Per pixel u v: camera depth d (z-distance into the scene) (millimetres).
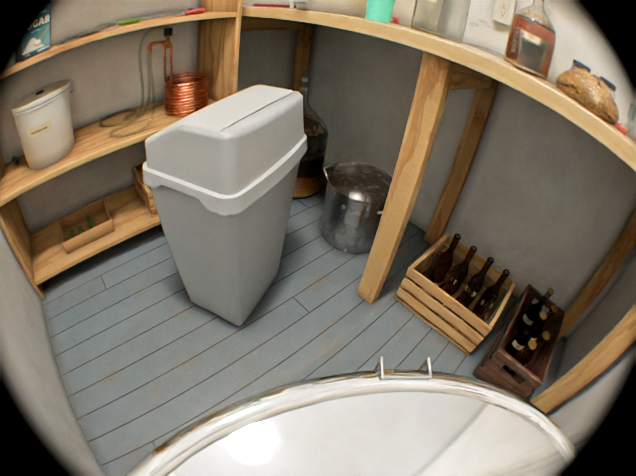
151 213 1177
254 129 603
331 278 1195
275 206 839
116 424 633
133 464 553
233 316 947
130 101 1103
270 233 893
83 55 817
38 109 613
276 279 1160
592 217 816
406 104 1280
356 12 760
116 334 866
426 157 757
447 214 1283
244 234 728
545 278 1055
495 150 1062
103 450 551
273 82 1599
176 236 786
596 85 394
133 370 787
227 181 598
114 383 734
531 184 992
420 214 1461
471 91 1035
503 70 465
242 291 872
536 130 896
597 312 820
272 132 668
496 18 785
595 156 736
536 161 943
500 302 1012
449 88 687
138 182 1195
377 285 1053
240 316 949
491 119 1023
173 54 1119
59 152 766
